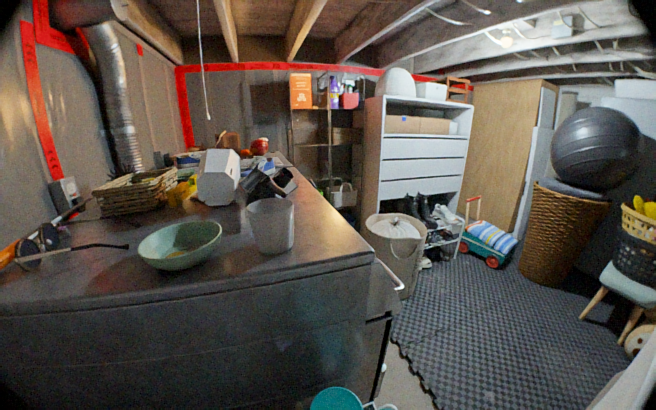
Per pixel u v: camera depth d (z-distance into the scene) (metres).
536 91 1.685
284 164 0.952
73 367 0.211
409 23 1.397
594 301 1.004
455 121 2.005
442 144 1.840
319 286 0.281
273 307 0.272
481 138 2.413
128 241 0.313
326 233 0.337
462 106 1.783
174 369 0.262
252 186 0.447
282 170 0.528
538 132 1.675
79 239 0.315
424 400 0.849
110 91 0.645
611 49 0.809
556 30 0.825
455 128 1.978
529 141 1.866
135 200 0.446
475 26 0.959
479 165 2.508
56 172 0.460
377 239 1.314
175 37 1.299
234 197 0.459
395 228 1.353
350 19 1.388
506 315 1.222
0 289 0.175
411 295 1.475
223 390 0.309
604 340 0.891
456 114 1.975
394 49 1.673
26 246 0.210
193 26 1.294
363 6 1.198
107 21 0.476
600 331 0.952
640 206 0.833
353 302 0.313
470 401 0.793
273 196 0.480
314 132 2.018
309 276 0.272
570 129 1.092
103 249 0.287
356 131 1.861
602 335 0.924
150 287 0.217
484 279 1.573
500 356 0.972
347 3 1.166
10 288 0.181
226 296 0.245
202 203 0.483
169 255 0.264
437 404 0.806
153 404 0.280
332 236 0.328
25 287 0.188
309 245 0.304
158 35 1.024
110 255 0.272
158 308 0.223
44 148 0.416
